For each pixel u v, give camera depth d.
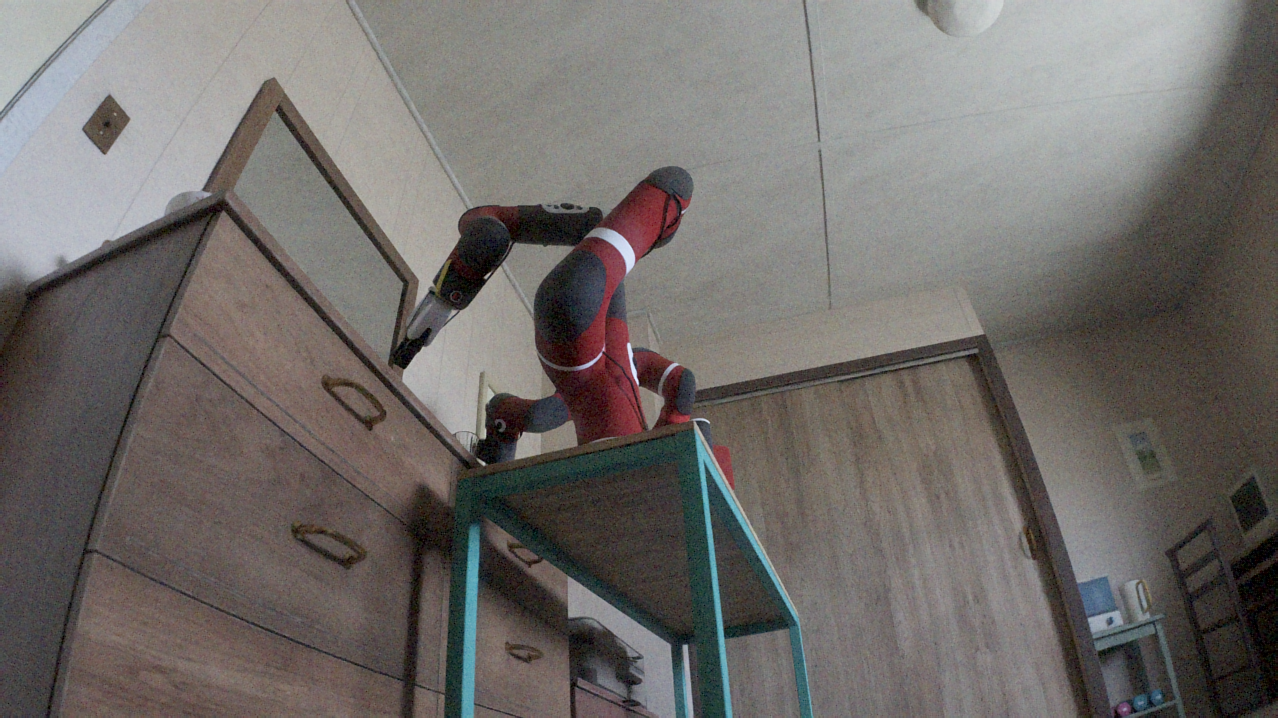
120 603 0.496
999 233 3.054
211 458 0.653
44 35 0.863
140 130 1.106
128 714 0.467
